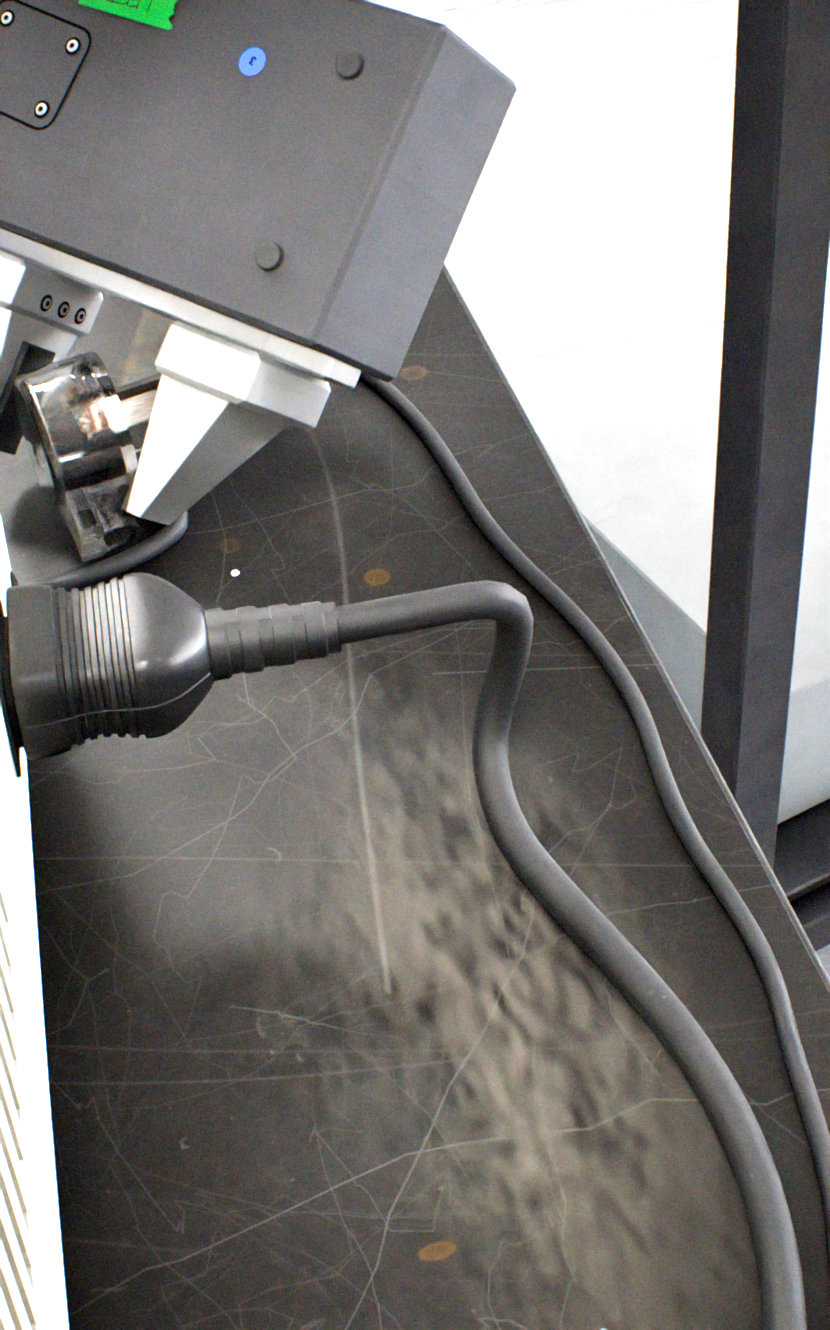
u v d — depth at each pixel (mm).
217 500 530
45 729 404
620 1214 382
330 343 477
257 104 481
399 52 468
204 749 469
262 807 456
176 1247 380
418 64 466
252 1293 373
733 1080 392
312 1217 384
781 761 1109
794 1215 380
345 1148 394
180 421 493
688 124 2134
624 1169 389
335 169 472
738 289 927
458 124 485
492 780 446
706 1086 391
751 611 1025
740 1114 385
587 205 2027
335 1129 397
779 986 413
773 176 872
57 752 409
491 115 496
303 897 438
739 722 1072
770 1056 406
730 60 2230
